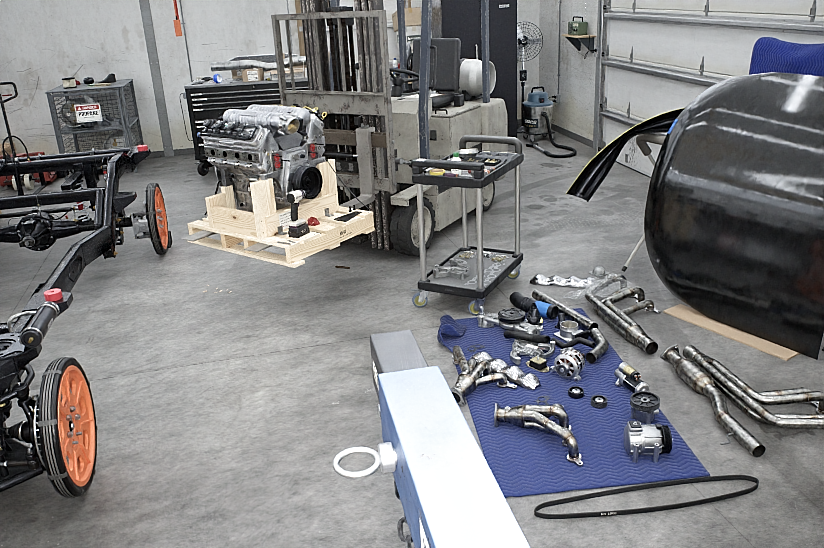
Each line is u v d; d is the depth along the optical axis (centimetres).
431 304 473.2
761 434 322.0
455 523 59.6
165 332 453.6
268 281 525.6
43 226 560.9
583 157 838.4
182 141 963.6
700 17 619.4
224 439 340.5
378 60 498.6
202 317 472.2
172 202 744.9
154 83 931.1
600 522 275.5
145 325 464.9
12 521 292.1
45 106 915.5
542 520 278.3
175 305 493.0
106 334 455.2
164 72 929.6
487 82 624.6
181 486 308.9
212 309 483.5
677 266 439.7
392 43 964.8
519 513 282.7
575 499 287.0
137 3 895.7
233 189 467.1
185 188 797.3
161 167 904.9
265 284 520.5
